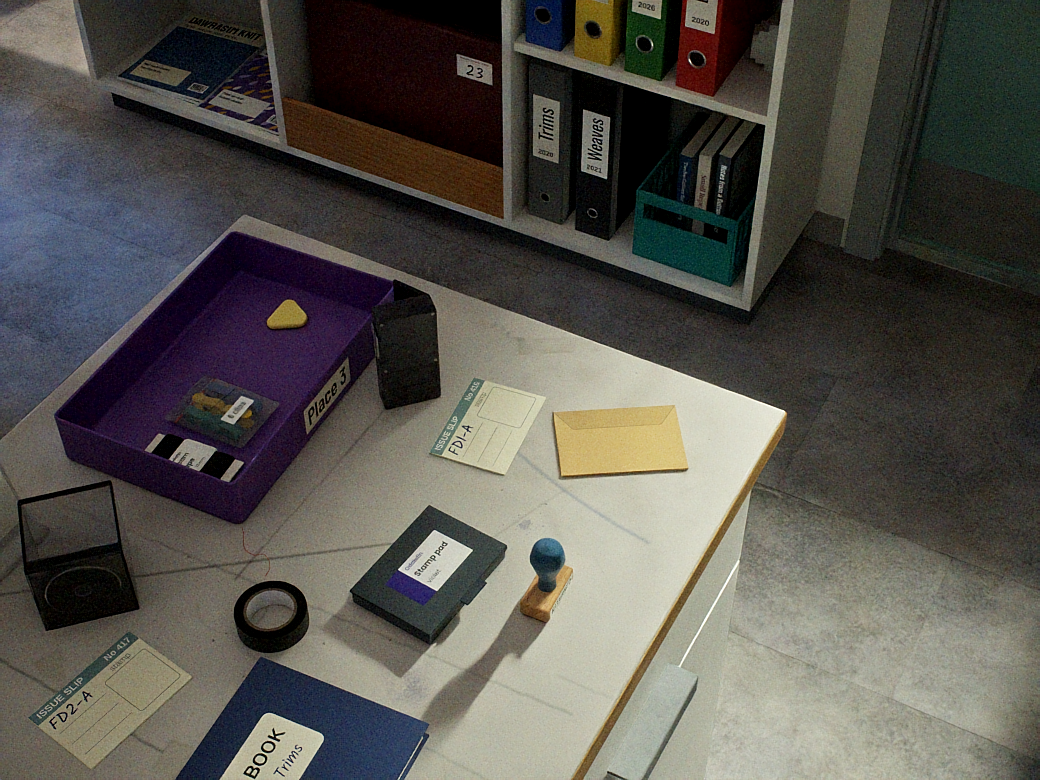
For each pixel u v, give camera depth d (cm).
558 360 146.7
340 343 147.9
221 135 322.5
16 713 118.5
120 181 314.4
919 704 225.0
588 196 282.2
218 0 338.1
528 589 124.9
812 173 282.9
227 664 121.8
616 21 254.0
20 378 273.3
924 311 286.4
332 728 115.8
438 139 295.6
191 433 139.4
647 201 274.2
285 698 117.7
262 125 311.0
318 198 310.4
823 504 252.5
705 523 132.3
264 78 323.1
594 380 144.8
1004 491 254.6
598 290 290.5
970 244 294.1
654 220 276.8
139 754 116.0
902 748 219.7
